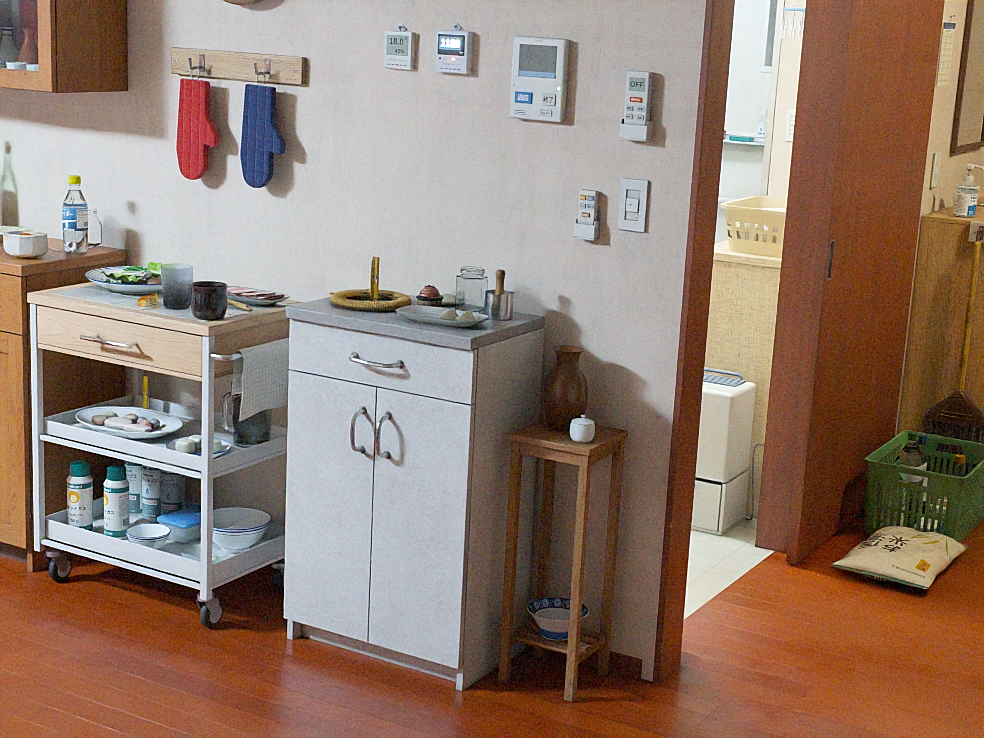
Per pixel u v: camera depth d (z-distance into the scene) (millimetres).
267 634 3971
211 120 4153
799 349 4632
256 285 4226
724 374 5059
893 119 4794
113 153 4407
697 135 3500
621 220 3628
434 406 3575
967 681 3905
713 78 3497
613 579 3771
